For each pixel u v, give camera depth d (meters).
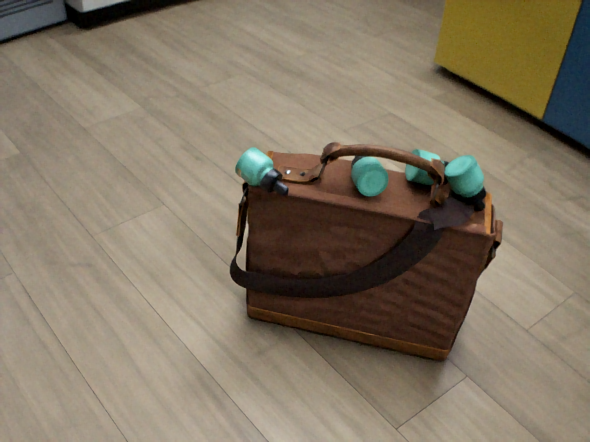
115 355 1.109
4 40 2.028
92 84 1.782
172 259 1.271
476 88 1.796
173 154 1.523
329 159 0.881
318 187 0.918
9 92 1.766
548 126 1.664
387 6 2.233
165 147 1.545
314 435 1.004
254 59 1.885
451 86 1.796
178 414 1.029
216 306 1.186
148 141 1.564
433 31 2.083
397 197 0.905
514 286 1.231
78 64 1.878
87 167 1.490
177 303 1.191
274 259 1.024
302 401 1.047
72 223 1.349
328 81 1.790
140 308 1.183
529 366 1.097
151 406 1.039
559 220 1.378
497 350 1.121
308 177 0.921
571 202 1.426
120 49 1.946
